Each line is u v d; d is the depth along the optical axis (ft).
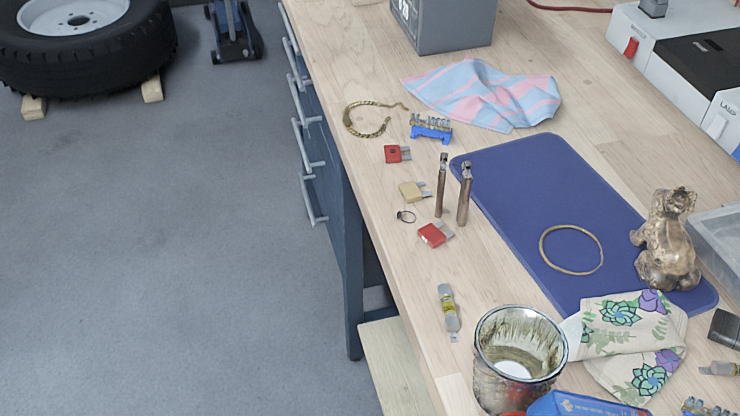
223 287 5.927
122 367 5.323
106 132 7.622
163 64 8.270
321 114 4.302
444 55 3.278
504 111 2.854
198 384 5.206
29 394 5.150
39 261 6.164
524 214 2.428
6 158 7.277
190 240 6.356
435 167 2.644
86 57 7.407
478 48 3.327
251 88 8.288
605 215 2.423
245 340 5.508
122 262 6.151
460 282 2.206
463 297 2.159
